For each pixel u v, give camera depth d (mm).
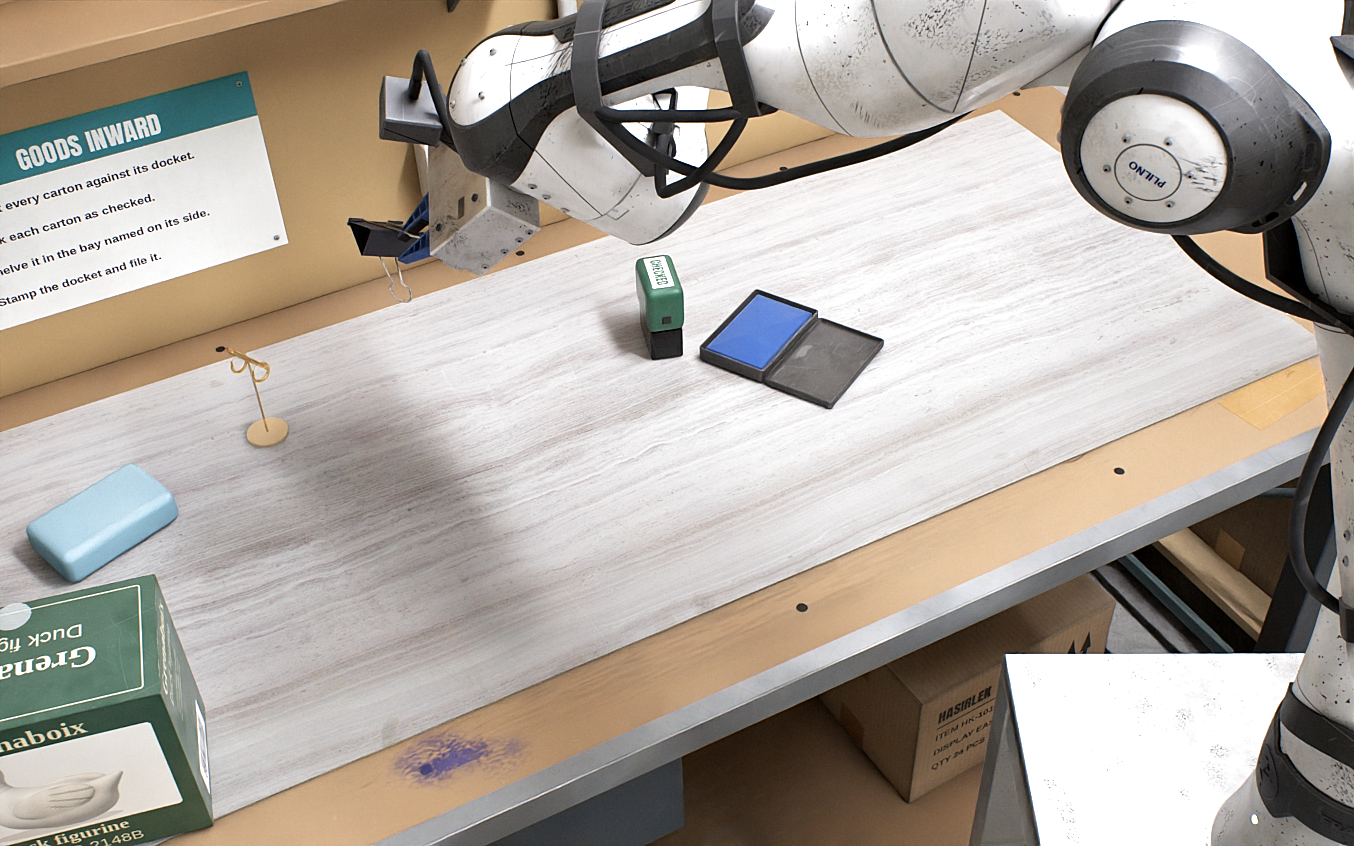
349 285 1571
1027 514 1294
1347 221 732
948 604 1222
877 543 1275
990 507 1302
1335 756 932
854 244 1594
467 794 1104
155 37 1207
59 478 1368
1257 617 2169
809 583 1245
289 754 1133
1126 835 1116
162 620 1056
